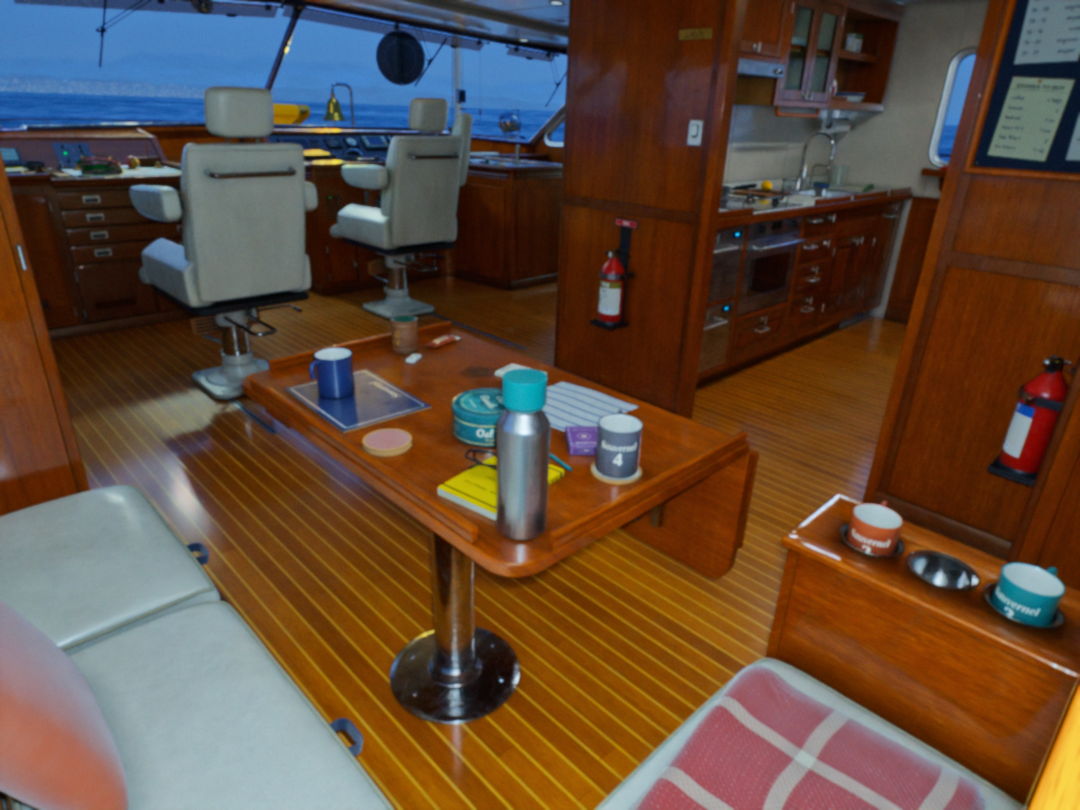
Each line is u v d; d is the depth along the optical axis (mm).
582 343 3466
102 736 888
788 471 2801
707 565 1554
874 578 1092
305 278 3219
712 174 2699
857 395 3604
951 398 2280
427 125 3985
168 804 907
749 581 2128
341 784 955
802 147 4675
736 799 925
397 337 1787
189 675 1114
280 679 1139
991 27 1951
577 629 1906
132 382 3442
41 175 3707
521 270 5459
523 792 1445
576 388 1622
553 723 1611
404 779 1464
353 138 5675
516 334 4387
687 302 2939
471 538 1029
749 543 2318
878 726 1092
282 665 1749
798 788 941
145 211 2849
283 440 2908
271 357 3844
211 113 2612
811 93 3911
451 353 1826
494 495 1139
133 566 1367
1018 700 987
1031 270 2027
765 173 4445
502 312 4850
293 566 2122
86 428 2952
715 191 2733
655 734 1592
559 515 1112
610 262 3069
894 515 1186
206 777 944
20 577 1322
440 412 1471
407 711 1629
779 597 1244
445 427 1403
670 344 3067
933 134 4497
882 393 3643
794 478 2748
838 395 3595
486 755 1525
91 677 1107
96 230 3957
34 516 1518
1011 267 2061
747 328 3718
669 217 2894
